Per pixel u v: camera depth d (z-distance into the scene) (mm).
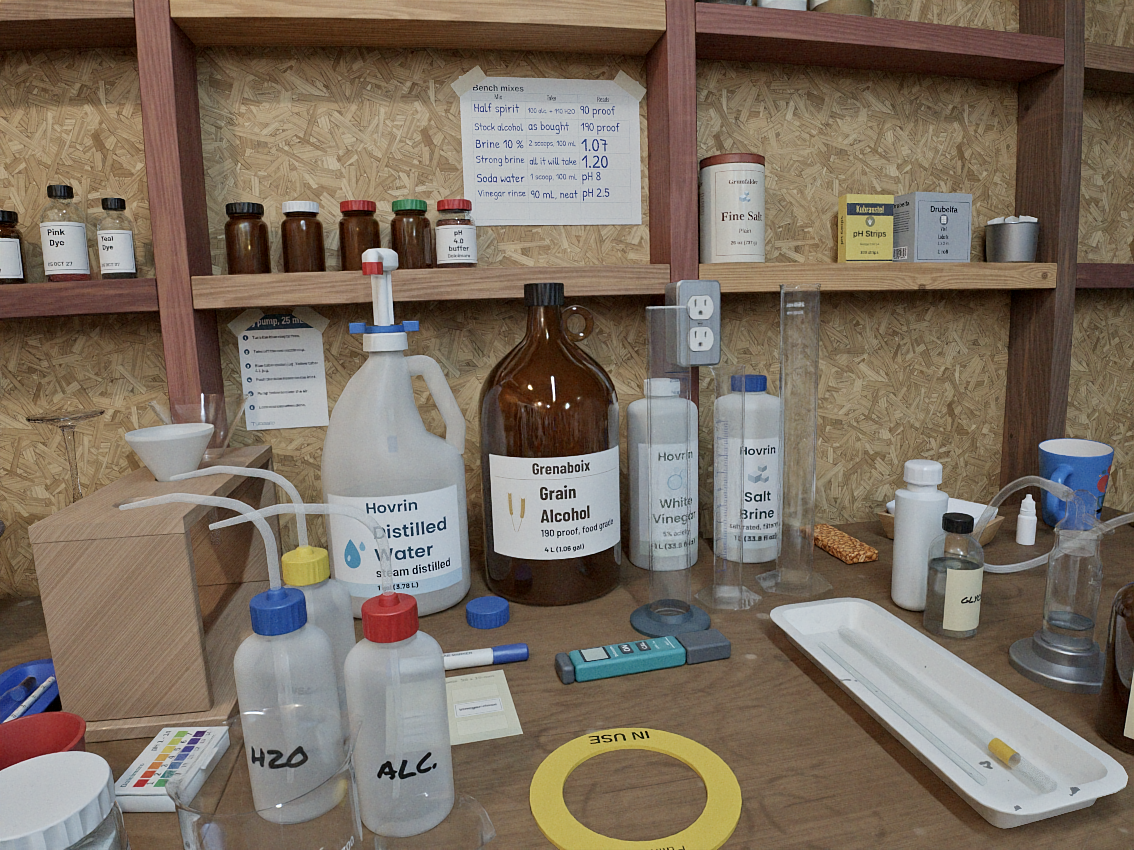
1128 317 1133
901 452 1082
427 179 887
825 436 1051
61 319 827
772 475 822
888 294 1036
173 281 766
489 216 907
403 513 684
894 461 1082
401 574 693
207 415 806
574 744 488
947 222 956
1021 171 1037
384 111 864
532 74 892
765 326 1006
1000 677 553
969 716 500
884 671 572
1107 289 1108
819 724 505
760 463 815
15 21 696
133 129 811
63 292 745
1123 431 1166
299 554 494
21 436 837
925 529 662
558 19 803
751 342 1005
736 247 891
